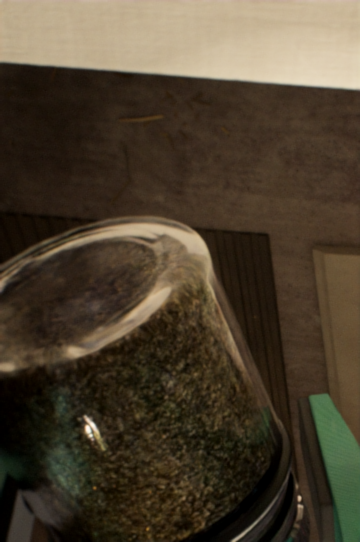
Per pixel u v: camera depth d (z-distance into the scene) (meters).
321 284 1.628
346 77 0.451
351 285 1.610
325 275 1.606
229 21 0.441
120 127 1.487
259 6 0.433
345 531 0.145
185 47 0.454
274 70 0.455
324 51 0.444
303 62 0.449
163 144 1.496
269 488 0.163
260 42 0.446
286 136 1.447
